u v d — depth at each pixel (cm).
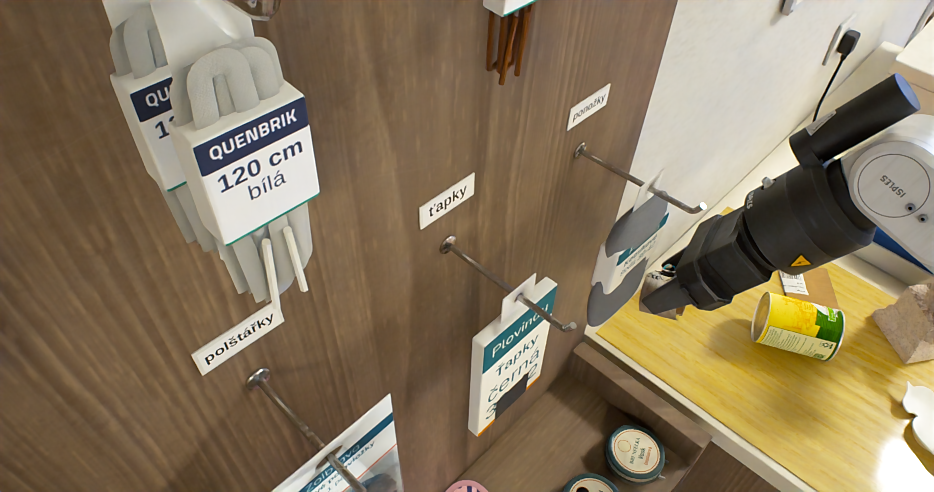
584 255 69.7
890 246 100.6
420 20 31.8
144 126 18.4
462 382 63.2
